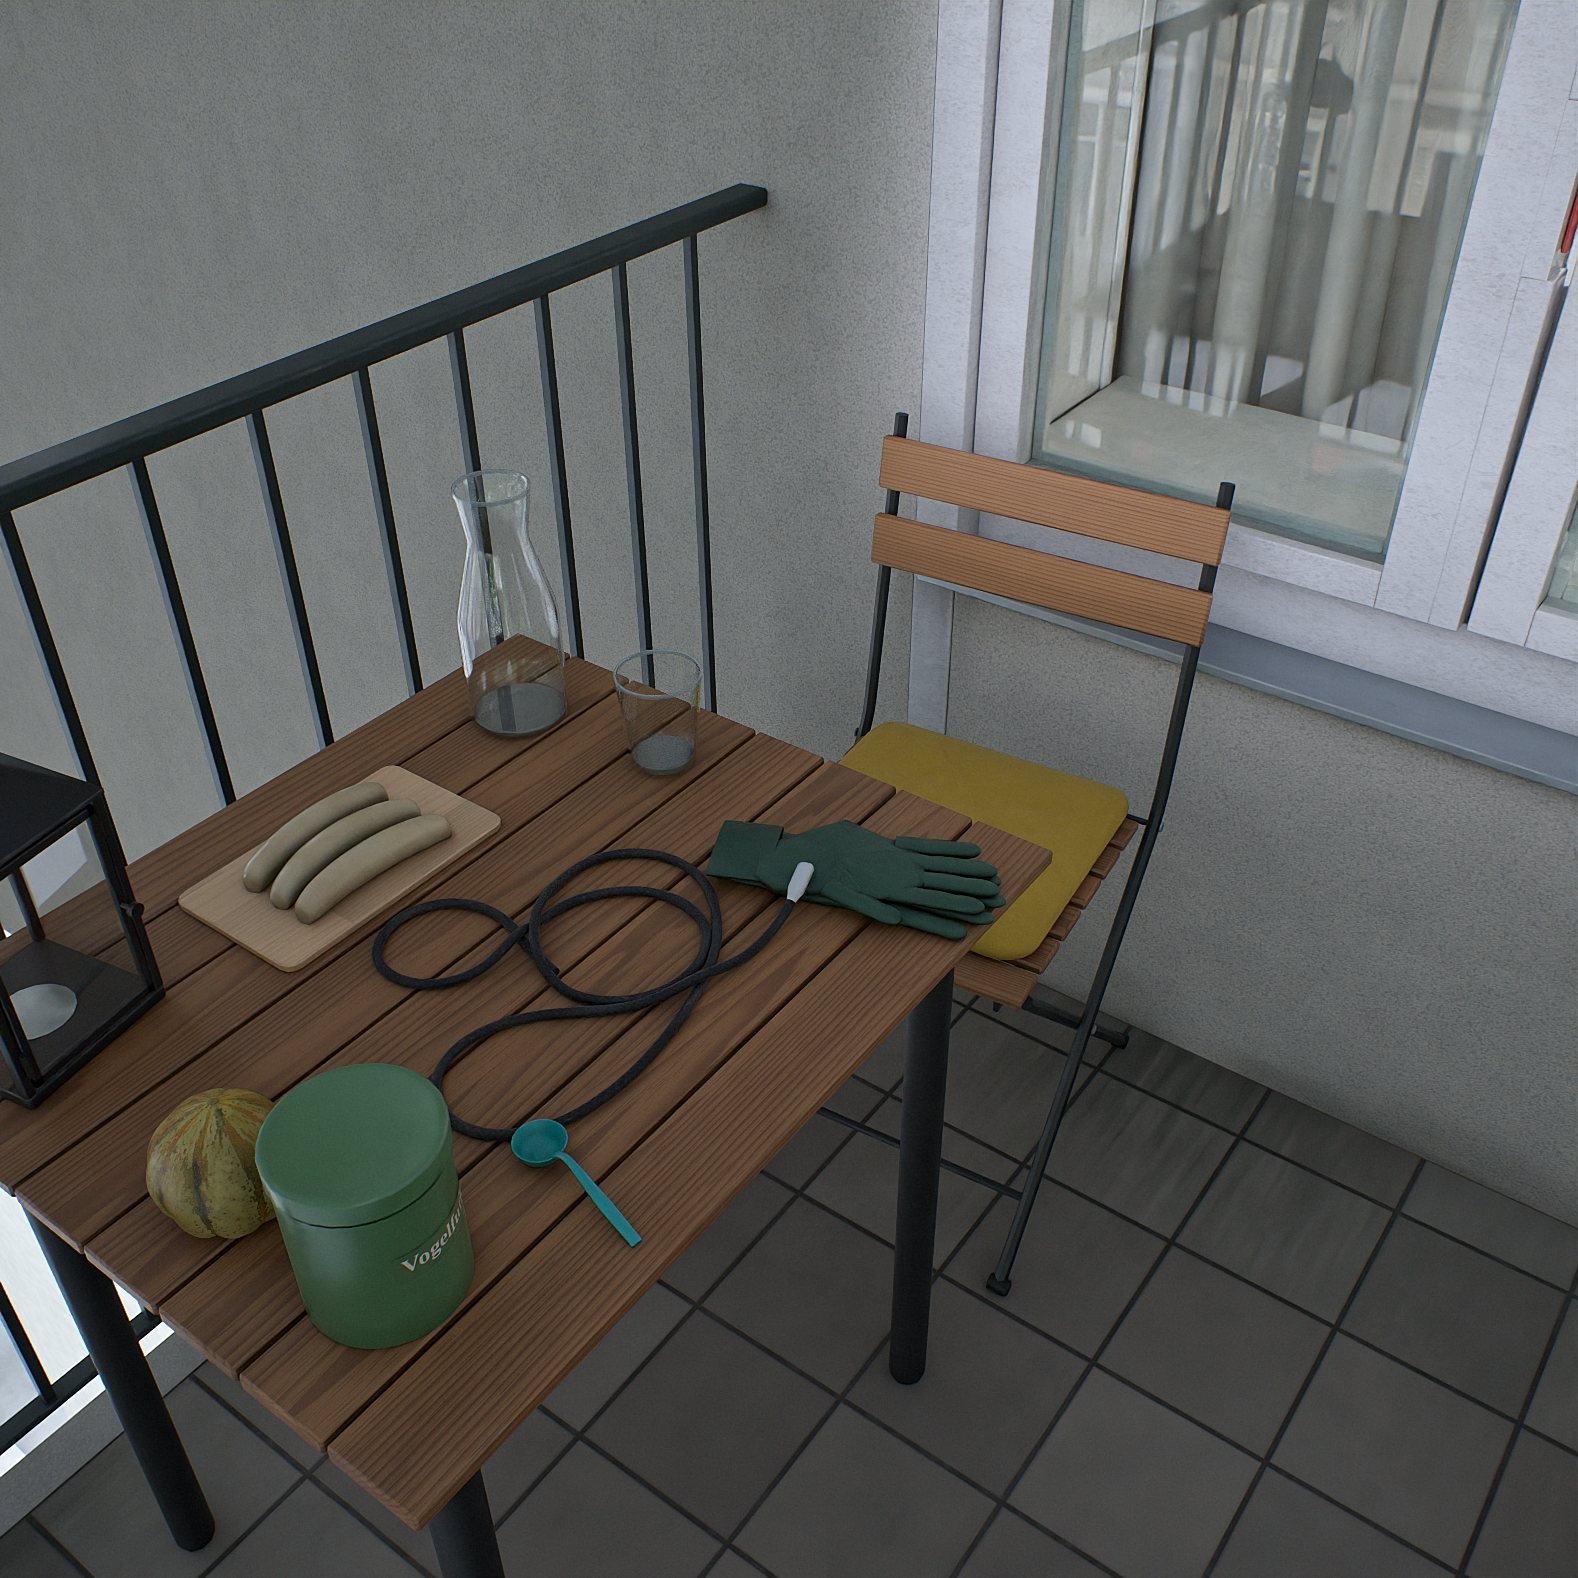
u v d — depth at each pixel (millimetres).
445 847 1316
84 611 3486
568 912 1259
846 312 1861
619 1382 1725
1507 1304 1790
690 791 1388
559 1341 942
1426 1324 1770
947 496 1766
